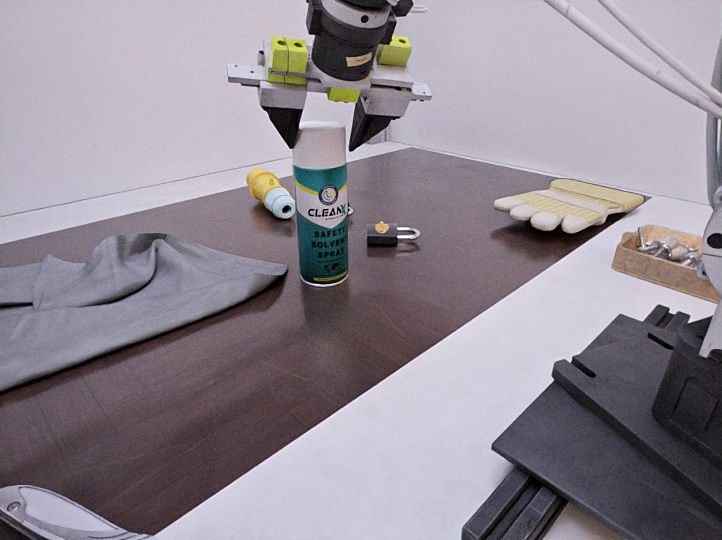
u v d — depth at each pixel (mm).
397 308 517
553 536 284
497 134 1081
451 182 954
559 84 947
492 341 463
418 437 354
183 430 359
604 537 283
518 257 635
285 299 535
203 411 377
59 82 776
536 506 269
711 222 243
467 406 383
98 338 445
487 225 740
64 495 308
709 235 246
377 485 316
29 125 767
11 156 763
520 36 973
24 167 780
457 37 1077
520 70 995
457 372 421
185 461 333
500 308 519
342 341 462
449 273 593
